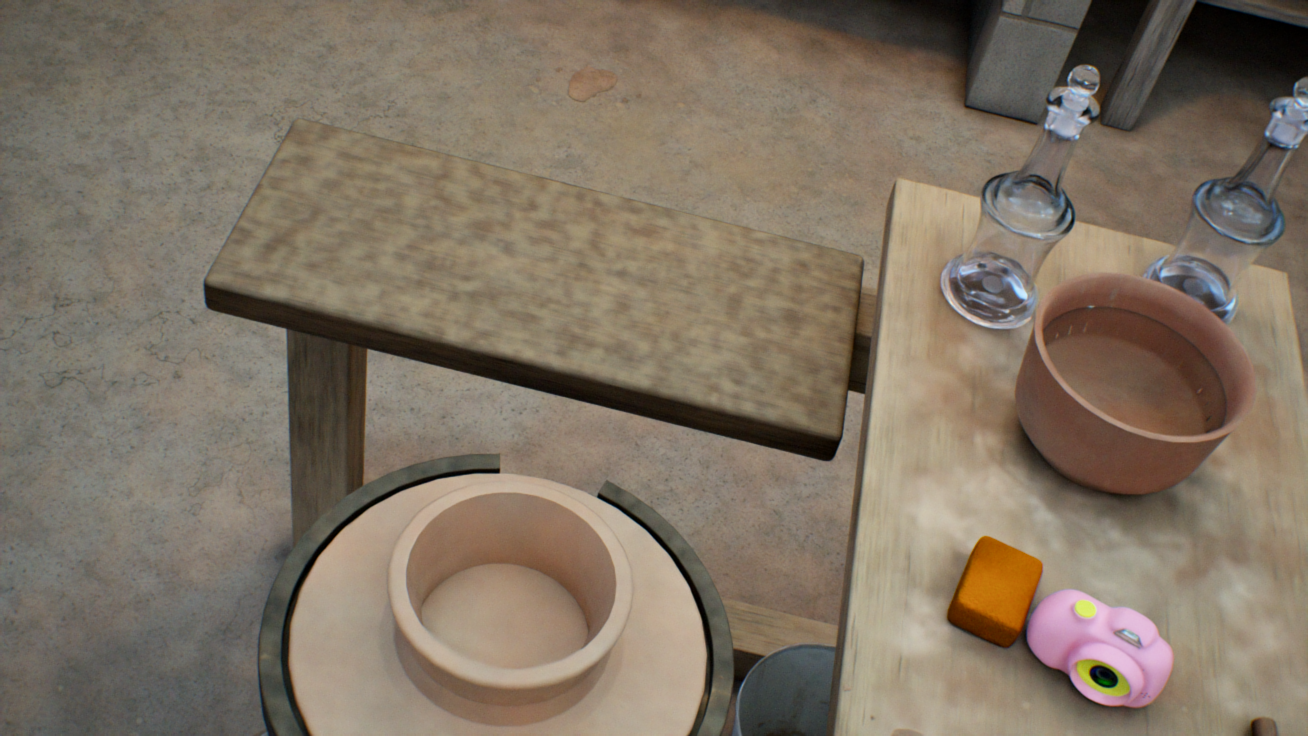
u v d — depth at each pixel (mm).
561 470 2092
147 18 2599
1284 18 2686
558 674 812
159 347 2123
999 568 1068
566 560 901
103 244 2235
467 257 1373
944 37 2951
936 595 1081
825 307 1405
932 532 1118
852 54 2863
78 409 2030
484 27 2735
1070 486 1170
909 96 2803
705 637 932
